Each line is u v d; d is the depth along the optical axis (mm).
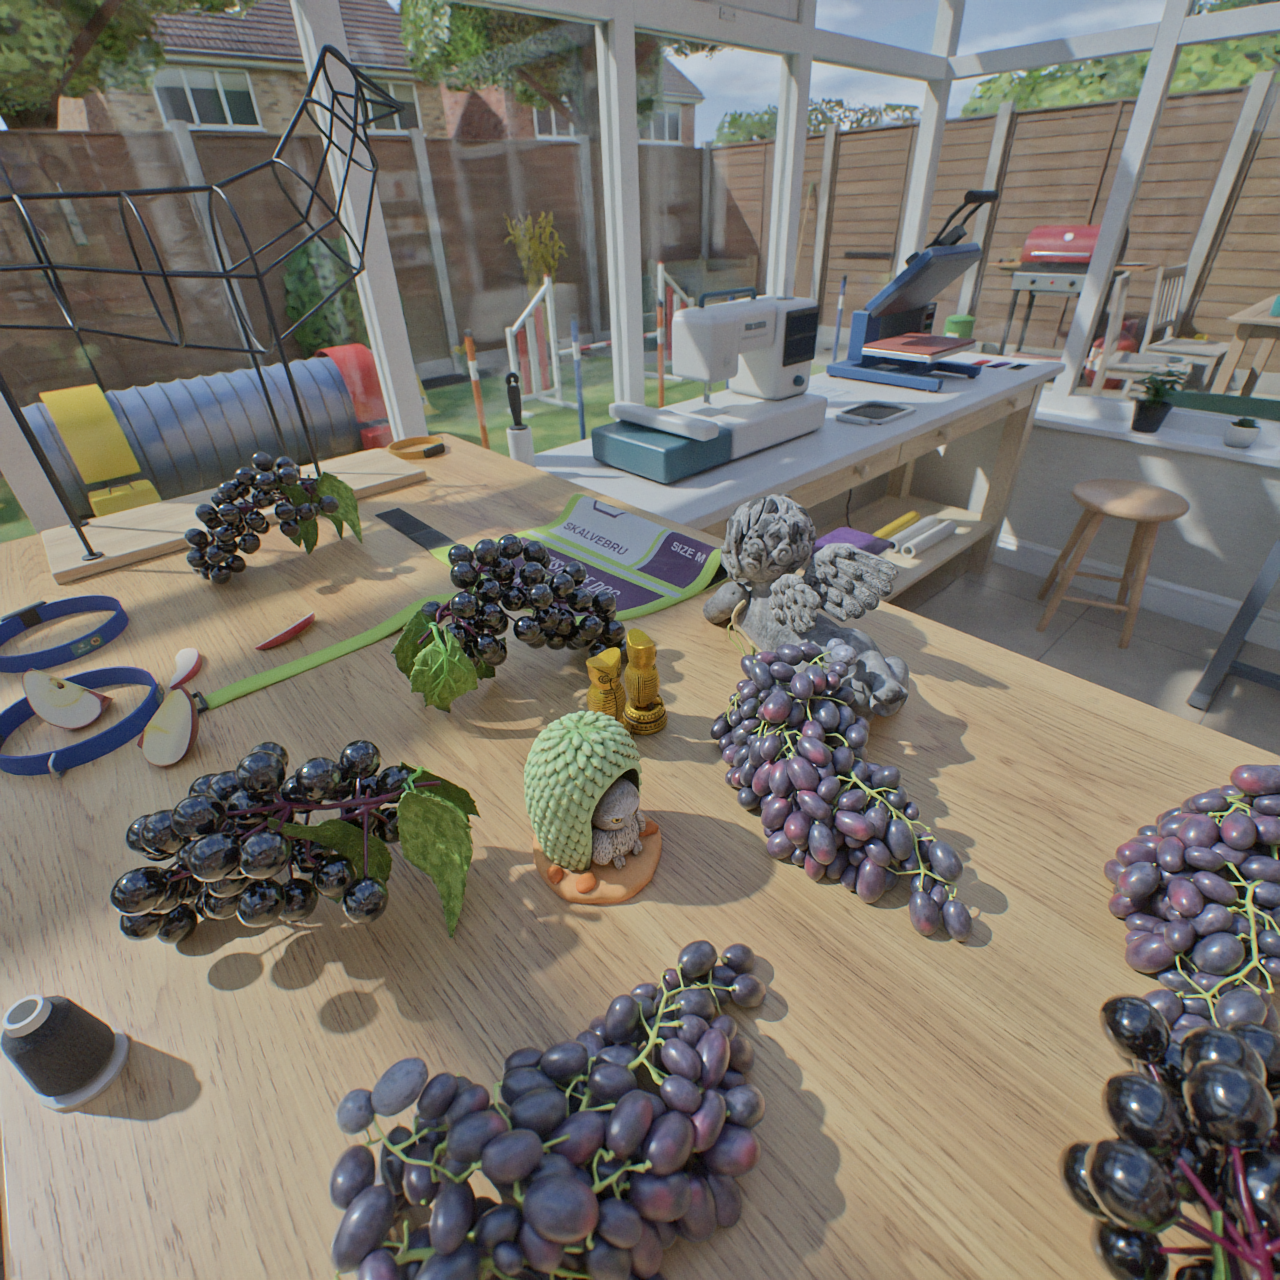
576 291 7092
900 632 681
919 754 529
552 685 626
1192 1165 215
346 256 5143
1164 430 2208
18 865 467
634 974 385
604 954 396
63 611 775
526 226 6225
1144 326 5221
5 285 4229
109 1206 298
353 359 4047
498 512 1000
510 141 5994
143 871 336
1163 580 2304
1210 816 384
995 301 5939
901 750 534
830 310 7155
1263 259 4577
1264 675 1902
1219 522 2125
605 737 404
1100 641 2210
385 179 5457
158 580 848
